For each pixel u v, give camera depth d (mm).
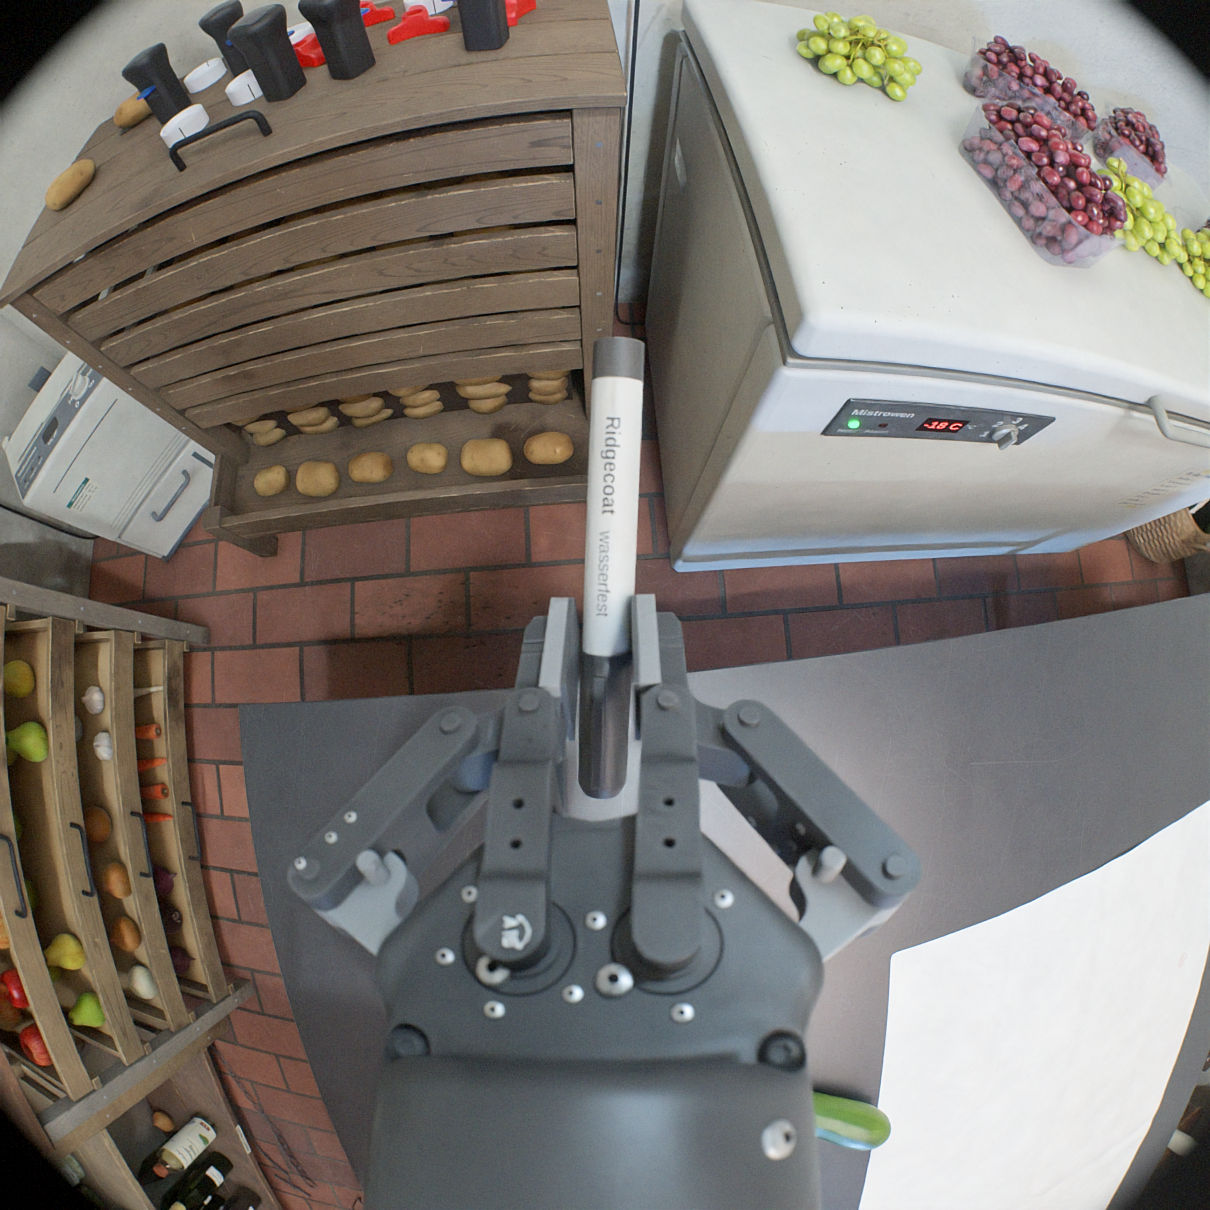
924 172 369
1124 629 467
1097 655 462
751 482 655
